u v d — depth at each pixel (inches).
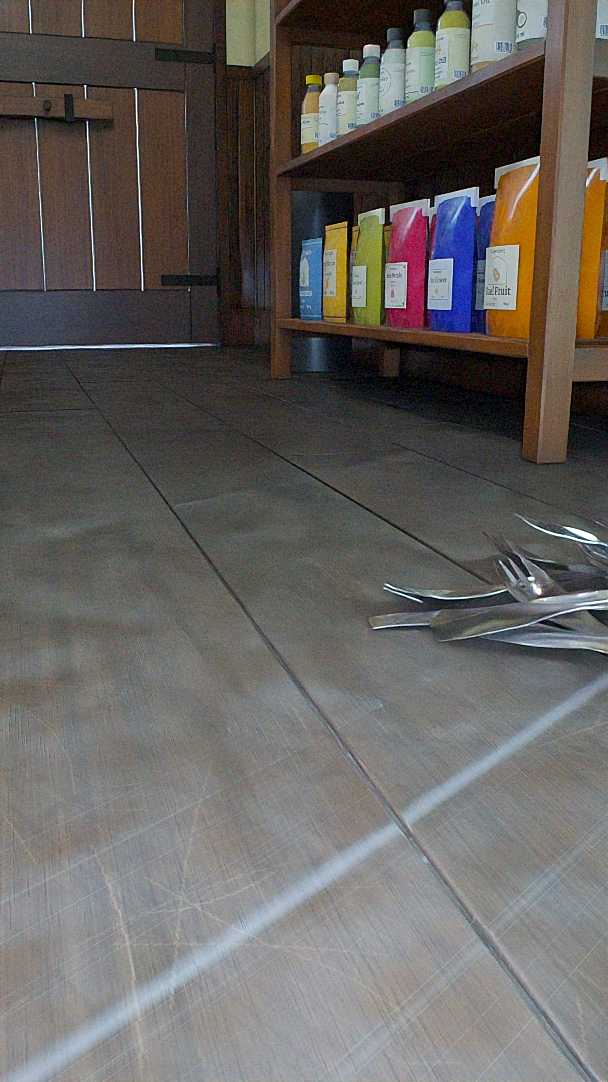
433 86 53.08
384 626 20.54
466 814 13.22
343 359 90.80
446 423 54.40
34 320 129.13
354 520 30.67
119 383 78.62
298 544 27.67
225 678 17.95
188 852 12.29
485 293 47.02
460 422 54.96
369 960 10.26
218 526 29.79
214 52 126.84
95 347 133.82
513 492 35.16
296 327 75.00
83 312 130.93
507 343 42.76
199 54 126.54
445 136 57.36
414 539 28.68
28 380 81.34
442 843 12.51
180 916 10.99
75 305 130.34
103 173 127.18
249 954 10.35
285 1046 9.03
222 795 13.72
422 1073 8.70
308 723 16.07
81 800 13.54
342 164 70.09
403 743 15.35
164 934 10.67
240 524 30.06
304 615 21.52
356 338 96.94
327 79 67.89
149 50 124.52
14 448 44.95
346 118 64.49
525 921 10.90
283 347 81.58
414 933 10.71
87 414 57.92
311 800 13.59
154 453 43.55
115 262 130.80
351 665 18.61
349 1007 9.55
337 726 15.96
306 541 28.01
